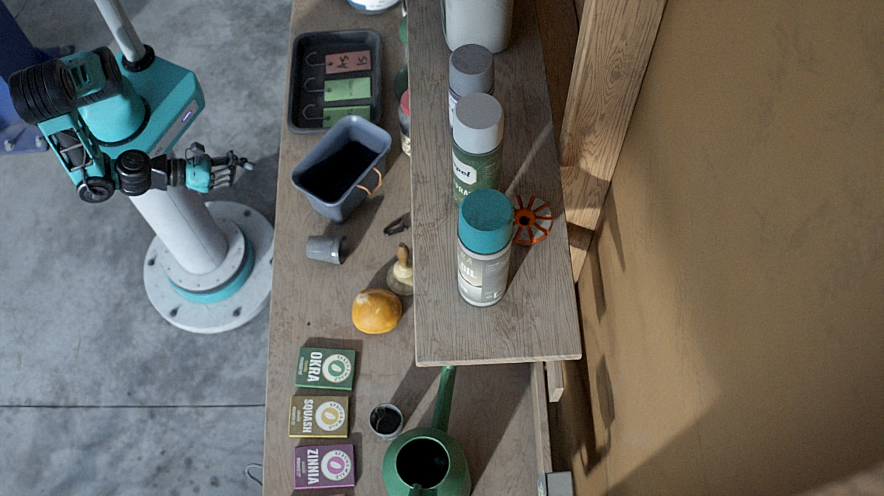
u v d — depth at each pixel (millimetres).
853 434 481
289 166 1774
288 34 3072
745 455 683
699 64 767
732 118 687
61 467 2329
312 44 1920
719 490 754
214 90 2963
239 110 2913
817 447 535
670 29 856
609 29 897
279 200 1735
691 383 847
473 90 1068
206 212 2279
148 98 1826
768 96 602
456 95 1088
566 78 1361
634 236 1093
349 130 1680
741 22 645
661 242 953
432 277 1091
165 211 2085
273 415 1518
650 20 882
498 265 952
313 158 1627
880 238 444
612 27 894
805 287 554
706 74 748
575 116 1060
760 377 646
